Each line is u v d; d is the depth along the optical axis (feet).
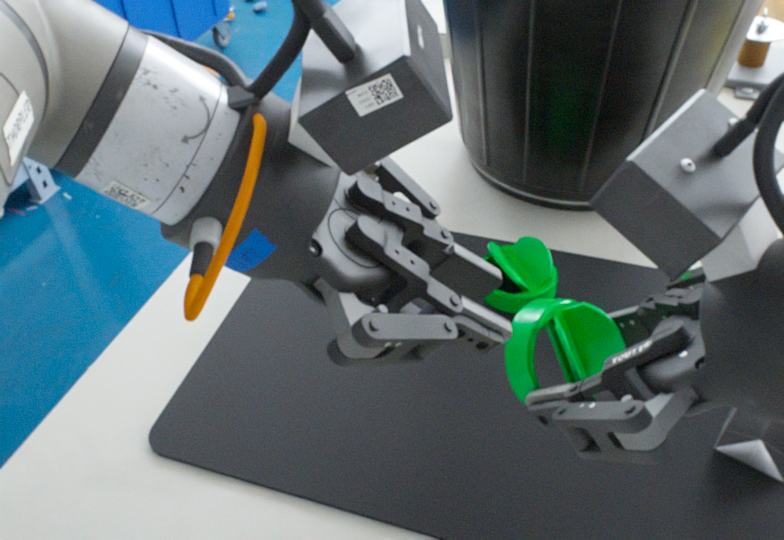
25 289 6.077
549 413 1.231
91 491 1.628
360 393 1.779
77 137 0.828
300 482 1.606
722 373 0.951
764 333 0.888
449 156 2.535
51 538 1.549
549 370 1.805
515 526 1.508
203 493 1.611
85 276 6.162
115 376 1.870
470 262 1.226
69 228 6.657
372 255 1.039
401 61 0.763
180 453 1.676
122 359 1.912
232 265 0.978
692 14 1.737
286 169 0.912
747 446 1.573
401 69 0.769
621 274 2.044
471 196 2.361
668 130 0.929
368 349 0.963
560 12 1.758
